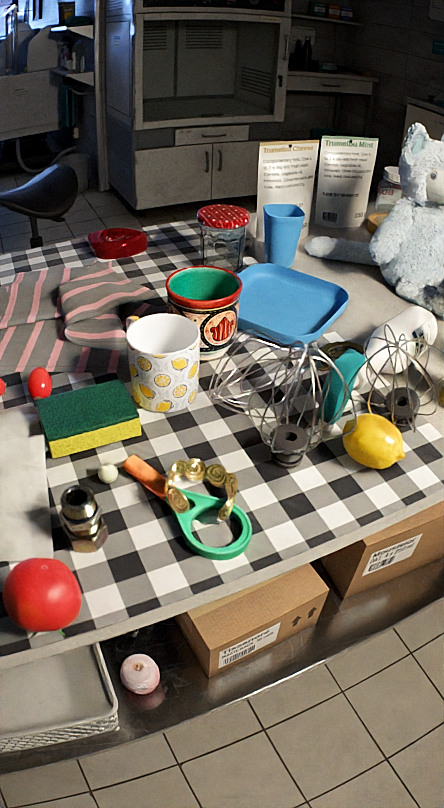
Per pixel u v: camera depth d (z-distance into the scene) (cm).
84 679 87.9
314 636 97.5
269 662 93.2
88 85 313.0
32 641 39.3
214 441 57.7
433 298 79.2
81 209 320.0
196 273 68.4
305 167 91.8
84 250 92.4
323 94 365.3
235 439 58.1
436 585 106.2
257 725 104.3
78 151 388.2
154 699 86.6
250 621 85.4
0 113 345.1
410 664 115.3
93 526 44.1
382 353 61.5
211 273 68.4
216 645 81.8
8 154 416.4
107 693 86.2
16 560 45.0
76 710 83.0
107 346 69.4
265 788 92.6
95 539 45.2
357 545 93.8
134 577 44.8
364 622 99.8
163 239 96.5
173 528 48.9
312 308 79.2
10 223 304.2
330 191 100.4
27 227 298.4
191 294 70.1
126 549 46.9
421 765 94.8
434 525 97.5
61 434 52.7
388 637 121.2
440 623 123.7
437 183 71.8
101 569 45.1
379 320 78.3
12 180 374.2
